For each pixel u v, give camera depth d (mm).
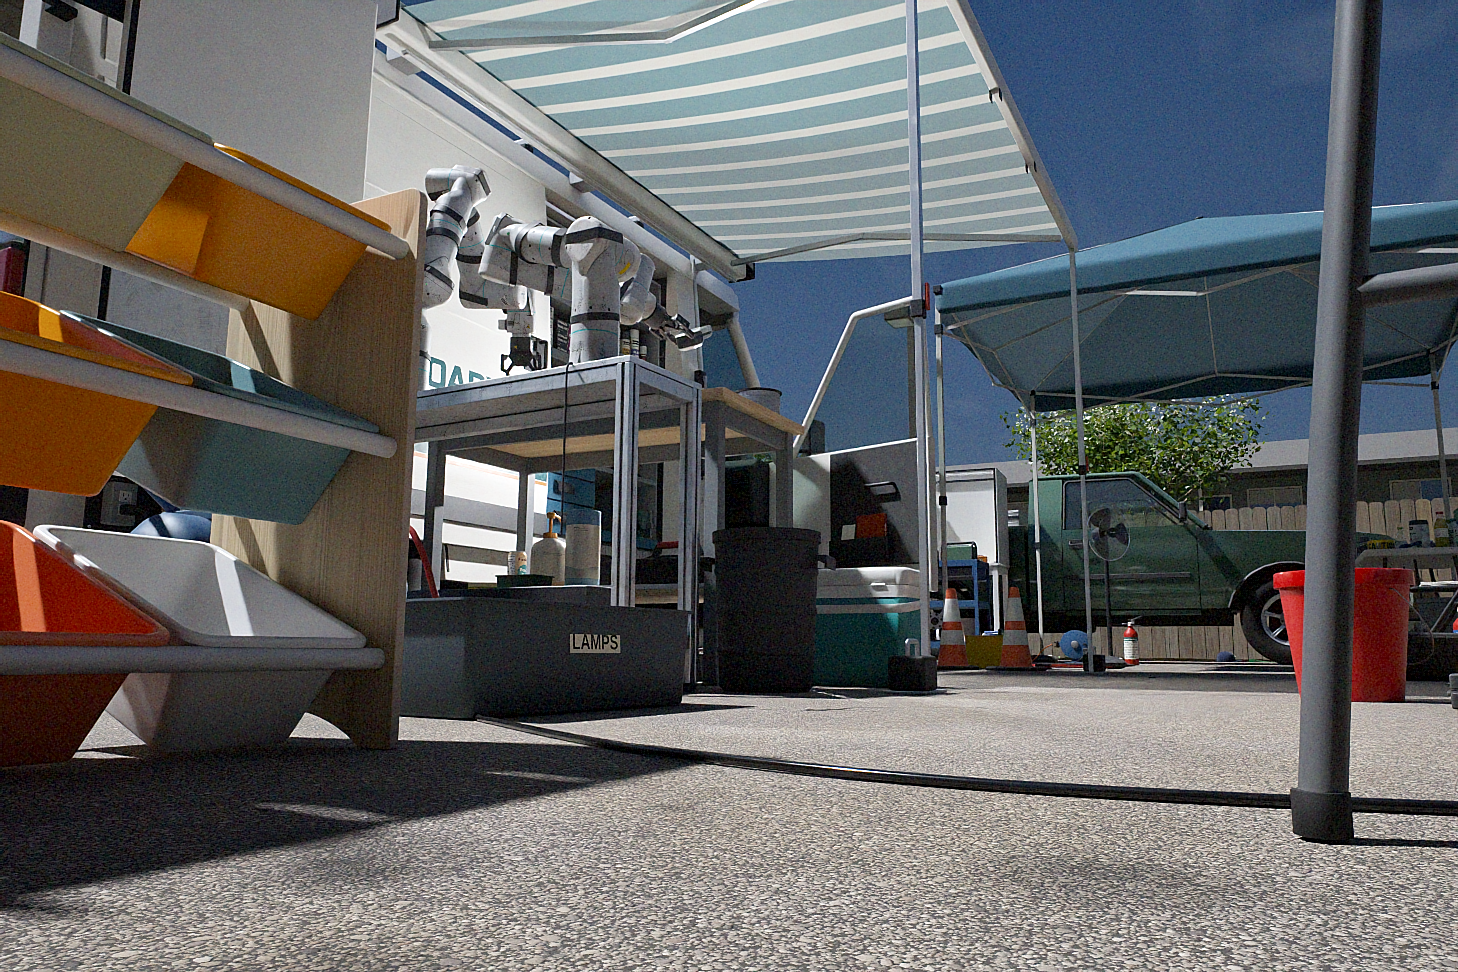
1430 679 3961
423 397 2731
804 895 435
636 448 2375
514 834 571
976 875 477
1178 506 9465
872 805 691
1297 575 2282
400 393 1086
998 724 1466
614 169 5139
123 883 441
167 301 2958
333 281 1085
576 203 5144
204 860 491
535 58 4118
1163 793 711
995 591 9401
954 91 4066
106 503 2848
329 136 3445
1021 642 5611
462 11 3832
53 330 978
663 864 496
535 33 3922
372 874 466
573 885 450
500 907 410
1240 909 415
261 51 3269
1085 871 487
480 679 1456
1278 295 7582
